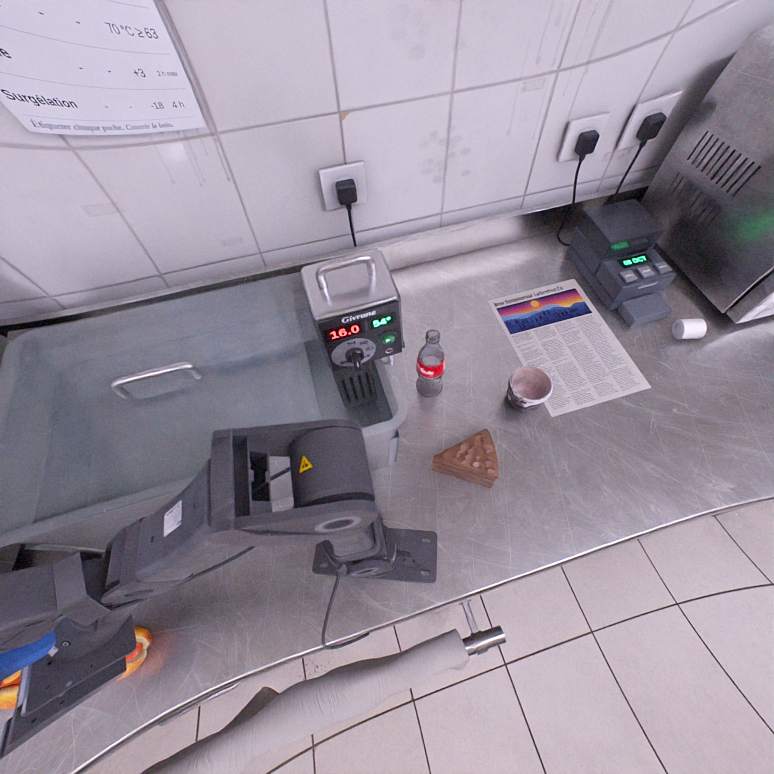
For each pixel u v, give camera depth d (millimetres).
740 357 876
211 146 714
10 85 602
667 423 803
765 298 835
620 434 793
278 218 859
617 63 815
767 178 795
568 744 1283
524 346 897
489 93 779
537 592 1469
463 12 672
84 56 588
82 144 670
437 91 749
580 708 1317
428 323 932
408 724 1297
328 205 844
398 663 668
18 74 596
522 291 975
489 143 862
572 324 924
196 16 595
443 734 1286
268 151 748
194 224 817
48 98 612
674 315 934
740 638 1419
